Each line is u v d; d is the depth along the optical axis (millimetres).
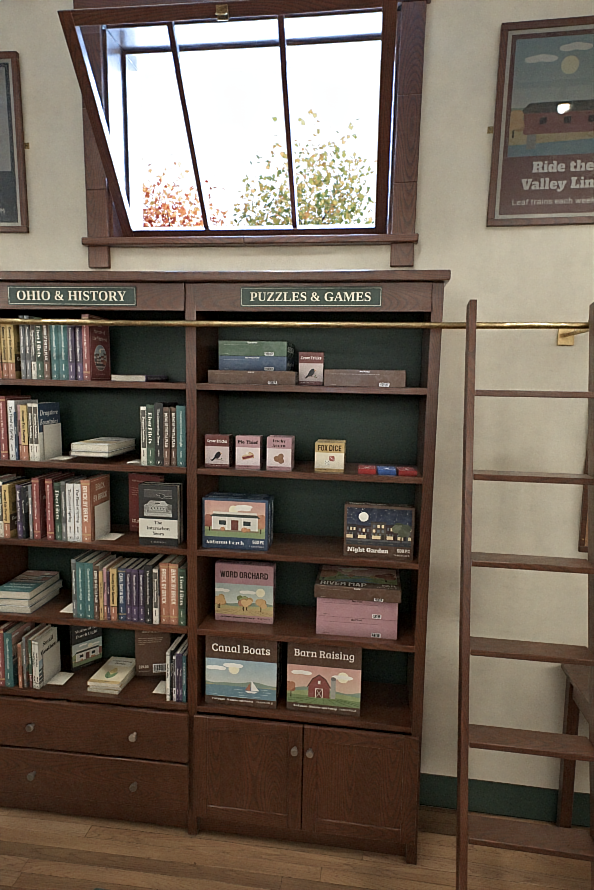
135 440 2386
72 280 1995
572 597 2238
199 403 2064
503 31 2003
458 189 2104
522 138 2041
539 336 2131
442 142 2091
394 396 2217
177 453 2083
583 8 1980
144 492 2127
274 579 2193
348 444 2266
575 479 1652
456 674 2341
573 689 2216
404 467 2055
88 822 2315
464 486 1719
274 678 2152
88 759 2253
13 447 2171
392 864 2143
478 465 2221
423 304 1870
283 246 2215
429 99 2079
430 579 2305
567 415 2153
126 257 2305
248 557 2078
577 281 2089
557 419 2160
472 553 1734
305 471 2034
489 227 2106
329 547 2164
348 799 2130
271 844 2219
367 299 1887
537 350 2138
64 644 2554
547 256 2092
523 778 2359
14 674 2303
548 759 2335
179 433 2070
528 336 2136
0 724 2287
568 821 2294
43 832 2266
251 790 2180
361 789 2118
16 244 2360
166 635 2380
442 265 2145
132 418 2375
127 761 2231
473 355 1735
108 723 2221
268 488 2334
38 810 2373
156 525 2138
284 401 2279
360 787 2117
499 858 2184
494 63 2037
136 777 2235
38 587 2304
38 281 2032
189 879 2065
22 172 2298
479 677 2330
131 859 2145
